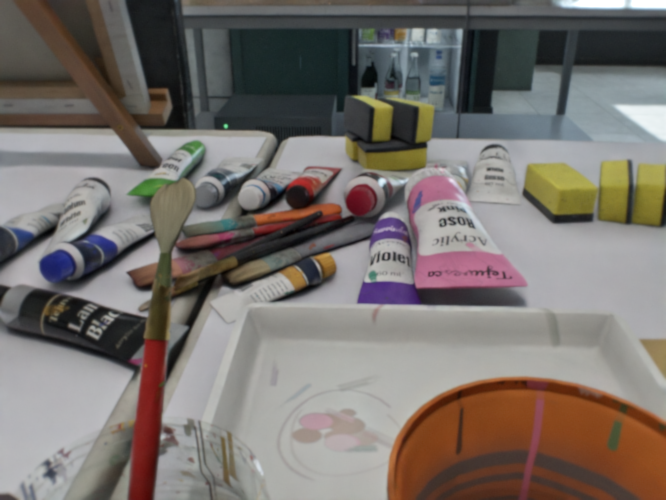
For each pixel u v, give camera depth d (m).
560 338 0.391
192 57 3.146
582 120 3.710
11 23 0.622
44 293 0.402
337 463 0.307
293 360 0.382
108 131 0.846
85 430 0.329
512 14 1.579
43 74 0.662
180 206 0.188
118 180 0.672
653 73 5.009
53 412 0.342
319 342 0.398
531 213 0.594
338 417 0.337
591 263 0.502
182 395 0.359
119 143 0.794
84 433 0.327
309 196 0.588
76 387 0.361
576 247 0.529
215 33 3.086
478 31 2.990
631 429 0.186
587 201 0.564
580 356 0.384
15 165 0.717
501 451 0.207
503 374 0.369
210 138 0.807
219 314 0.436
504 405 0.200
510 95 4.302
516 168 0.709
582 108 3.972
